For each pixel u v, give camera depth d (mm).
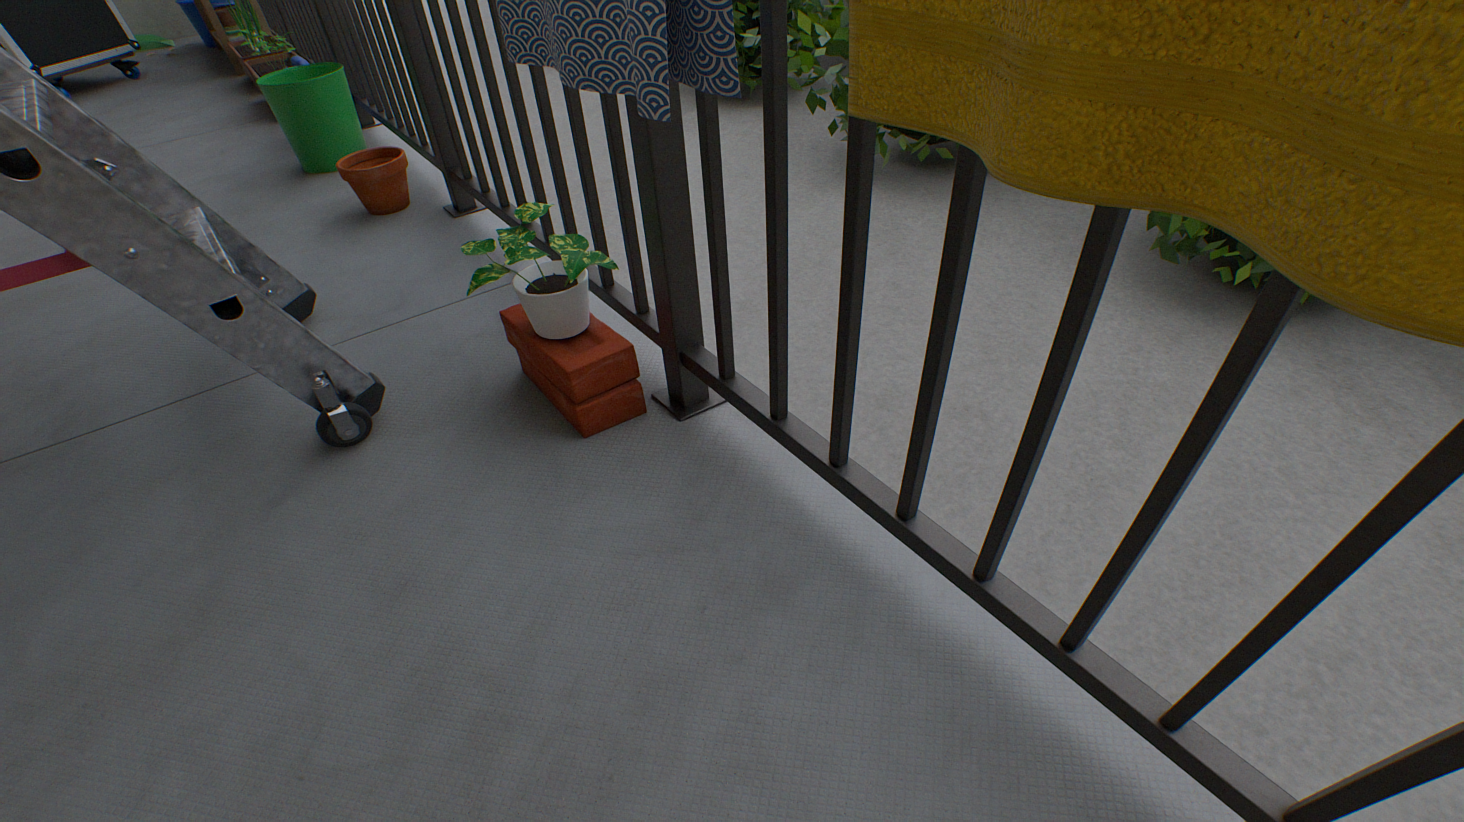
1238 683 1232
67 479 1023
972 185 483
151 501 980
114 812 651
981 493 1628
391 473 1007
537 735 706
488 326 1286
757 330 2160
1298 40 217
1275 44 223
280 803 654
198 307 851
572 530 916
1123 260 2410
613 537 904
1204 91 242
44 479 1025
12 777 681
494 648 786
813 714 713
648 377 1150
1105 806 623
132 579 872
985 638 769
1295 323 2090
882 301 2255
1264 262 1938
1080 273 445
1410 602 1335
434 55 1344
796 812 638
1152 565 1446
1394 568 1398
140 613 831
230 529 934
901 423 1821
